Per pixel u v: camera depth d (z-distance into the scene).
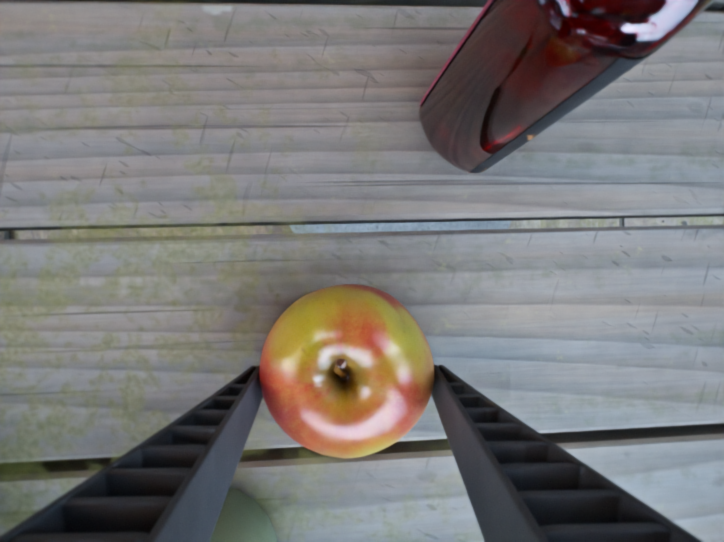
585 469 0.112
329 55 0.218
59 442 0.212
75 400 0.212
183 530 0.100
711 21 0.232
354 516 0.223
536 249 0.228
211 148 0.214
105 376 0.213
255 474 0.219
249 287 0.217
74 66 0.209
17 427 0.210
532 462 0.125
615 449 0.232
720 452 0.237
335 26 0.218
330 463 0.221
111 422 0.213
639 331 0.232
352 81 0.219
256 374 0.181
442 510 0.226
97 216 0.211
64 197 0.210
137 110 0.212
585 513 0.102
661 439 0.235
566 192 0.228
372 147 0.220
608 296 0.231
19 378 0.210
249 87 0.215
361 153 0.220
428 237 0.223
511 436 0.137
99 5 0.210
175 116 0.213
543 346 0.229
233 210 0.216
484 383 0.226
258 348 0.218
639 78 0.230
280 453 0.229
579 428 0.231
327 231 0.897
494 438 0.137
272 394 0.171
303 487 0.220
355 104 0.219
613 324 0.231
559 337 0.229
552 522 0.102
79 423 0.212
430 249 0.223
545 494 0.102
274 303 0.218
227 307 0.217
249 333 0.217
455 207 0.224
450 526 0.226
